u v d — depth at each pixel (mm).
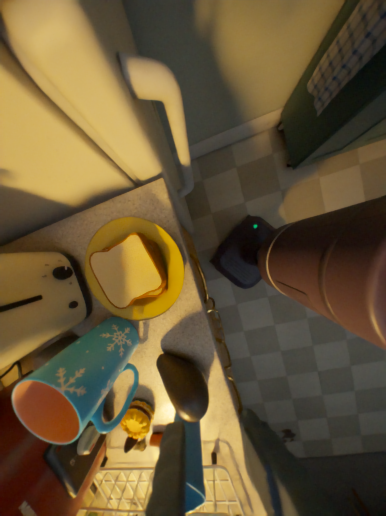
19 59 76
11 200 161
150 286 185
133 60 103
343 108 528
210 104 662
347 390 1157
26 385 139
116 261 190
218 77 560
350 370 1127
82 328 254
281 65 581
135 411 242
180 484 65
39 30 63
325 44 519
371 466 1251
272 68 583
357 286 168
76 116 109
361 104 475
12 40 71
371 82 436
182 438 92
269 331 1150
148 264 181
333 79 486
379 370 1100
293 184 963
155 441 258
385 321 156
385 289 151
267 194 992
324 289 217
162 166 203
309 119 669
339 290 192
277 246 365
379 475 1257
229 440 257
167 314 229
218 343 622
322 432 1248
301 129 726
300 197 971
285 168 953
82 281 228
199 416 173
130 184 206
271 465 75
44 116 95
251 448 90
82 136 121
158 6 354
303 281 264
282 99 748
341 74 465
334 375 1149
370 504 1324
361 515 1359
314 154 727
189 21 395
